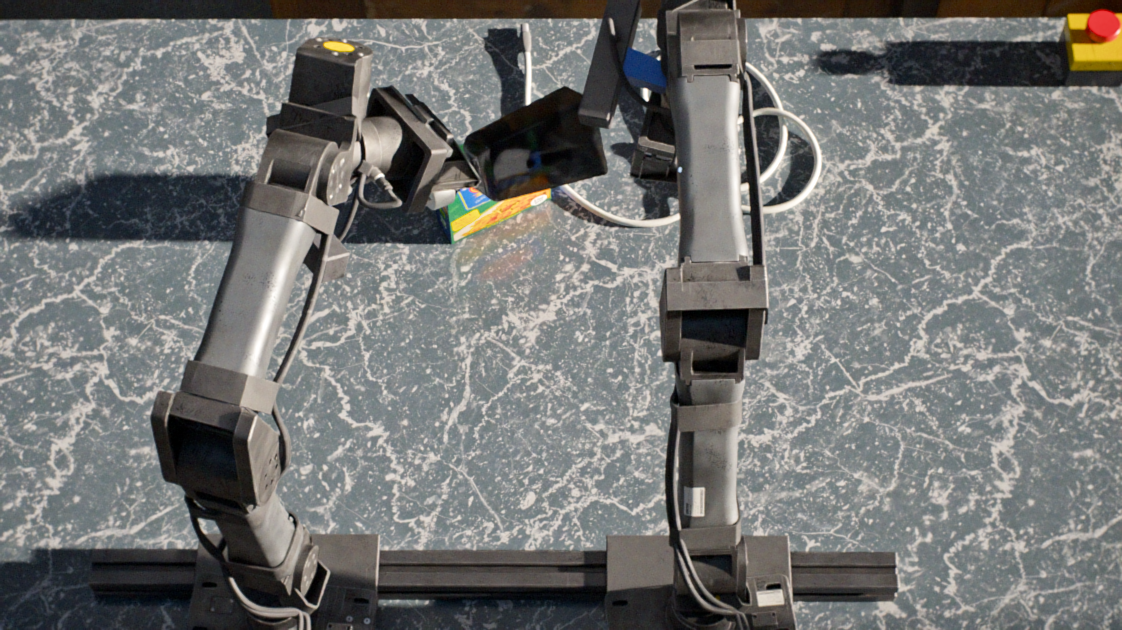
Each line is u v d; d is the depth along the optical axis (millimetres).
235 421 1592
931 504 2101
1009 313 2215
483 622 2045
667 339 1730
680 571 1851
